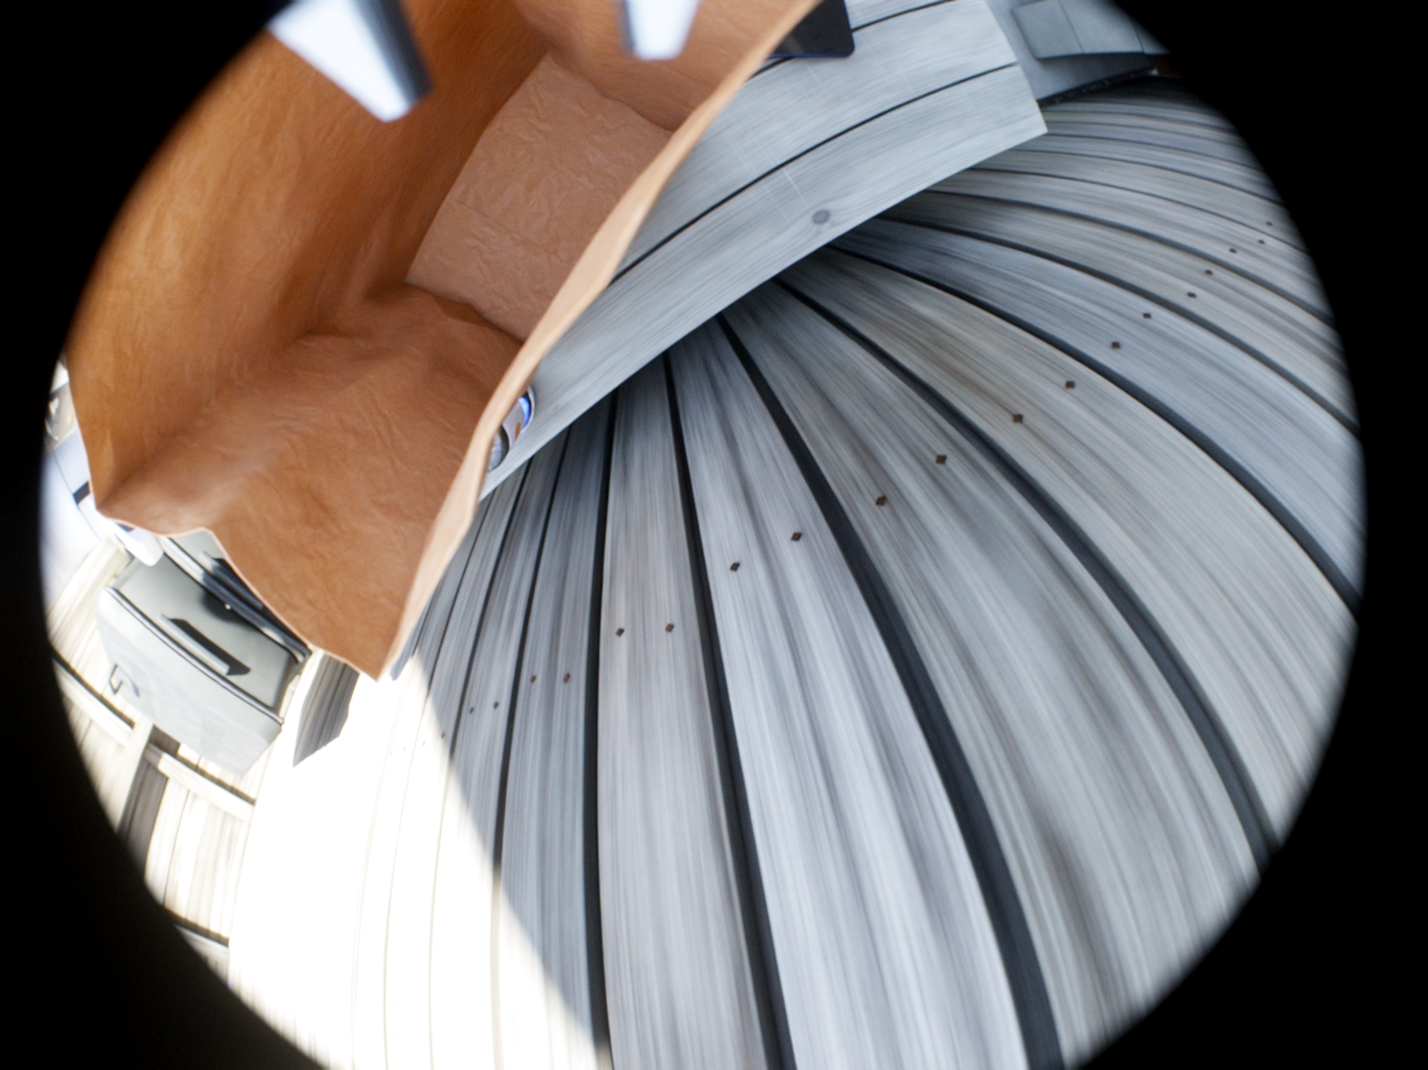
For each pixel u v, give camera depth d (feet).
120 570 2.733
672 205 1.119
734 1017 0.437
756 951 0.528
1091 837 0.362
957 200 1.676
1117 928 0.255
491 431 0.287
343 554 0.507
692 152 1.022
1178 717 0.366
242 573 0.351
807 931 0.498
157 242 0.192
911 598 0.771
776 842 0.627
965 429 0.987
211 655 1.441
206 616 1.550
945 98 0.900
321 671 3.849
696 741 0.850
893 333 1.308
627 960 0.589
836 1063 0.317
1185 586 0.446
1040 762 0.474
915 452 0.970
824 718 0.729
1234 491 0.433
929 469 0.917
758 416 1.461
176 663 1.240
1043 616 0.595
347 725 2.268
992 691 0.583
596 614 1.370
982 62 0.792
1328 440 0.278
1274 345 0.418
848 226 1.193
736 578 1.071
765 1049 0.377
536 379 1.408
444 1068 0.473
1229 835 0.216
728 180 1.085
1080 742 0.451
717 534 1.215
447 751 1.361
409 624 0.381
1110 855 0.328
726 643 0.967
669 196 1.101
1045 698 0.523
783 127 0.987
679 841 0.720
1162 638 0.455
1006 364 0.945
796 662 0.835
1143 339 0.698
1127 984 0.187
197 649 1.374
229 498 0.357
